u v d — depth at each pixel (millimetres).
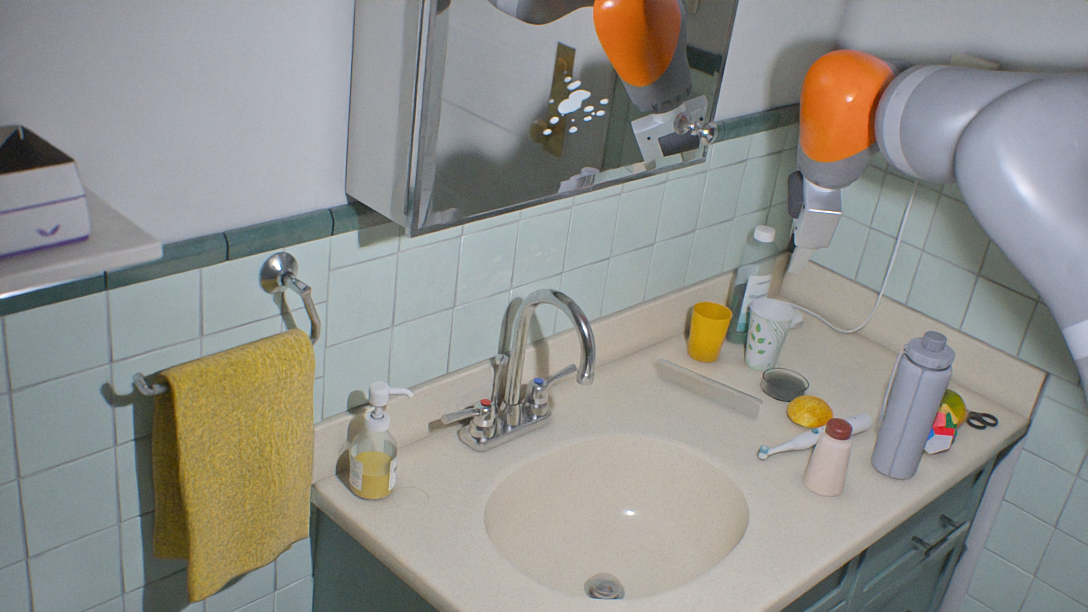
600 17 1444
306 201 1417
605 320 1955
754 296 2094
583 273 1869
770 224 2233
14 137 1098
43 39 1107
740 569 1579
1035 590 2140
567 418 1844
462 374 1742
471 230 1636
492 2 1306
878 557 1878
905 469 1812
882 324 2204
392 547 1518
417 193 1351
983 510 2182
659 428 1857
